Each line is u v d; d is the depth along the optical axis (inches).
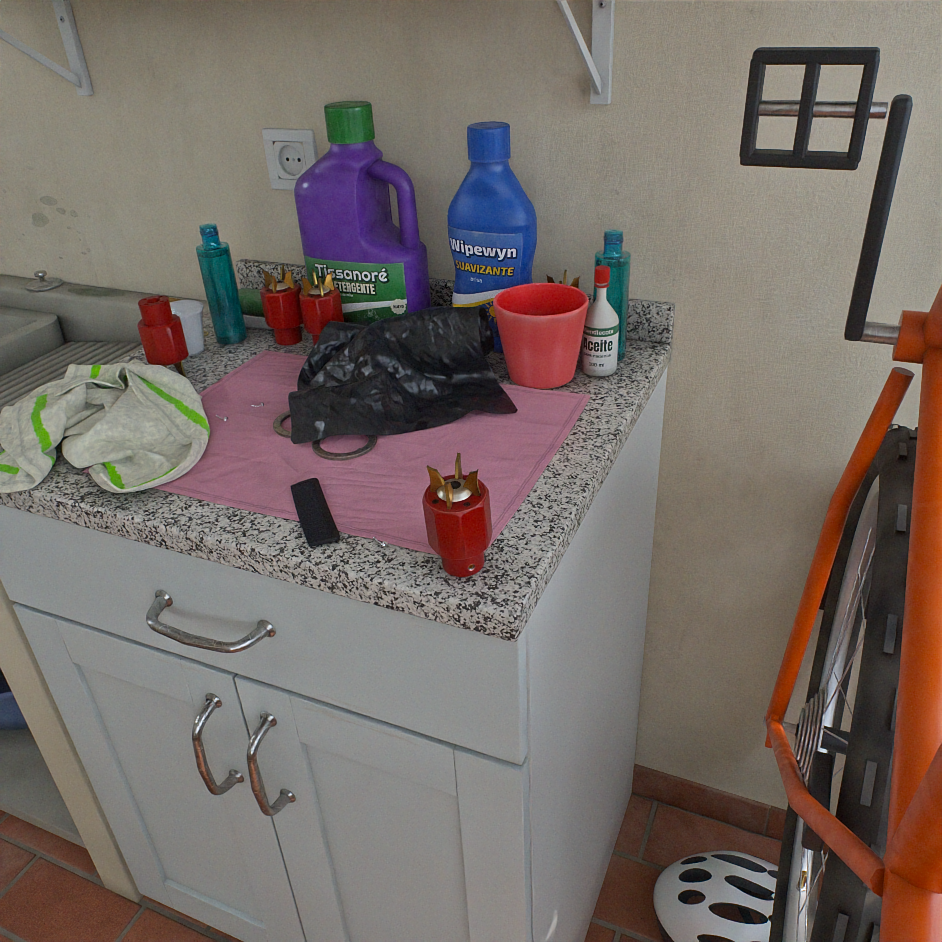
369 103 39.10
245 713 35.80
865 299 26.17
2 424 36.67
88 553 34.43
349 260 41.43
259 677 33.93
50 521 34.37
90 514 31.52
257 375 40.55
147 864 48.88
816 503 43.50
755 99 24.63
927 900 15.63
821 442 41.72
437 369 38.33
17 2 47.89
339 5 40.44
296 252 48.81
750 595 48.07
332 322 40.25
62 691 41.89
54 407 35.19
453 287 44.84
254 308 45.66
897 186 34.79
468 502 25.19
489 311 40.45
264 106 44.84
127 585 34.46
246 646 31.11
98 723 42.20
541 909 37.45
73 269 57.02
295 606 30.56
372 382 35.43
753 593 47.91
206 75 45.32
